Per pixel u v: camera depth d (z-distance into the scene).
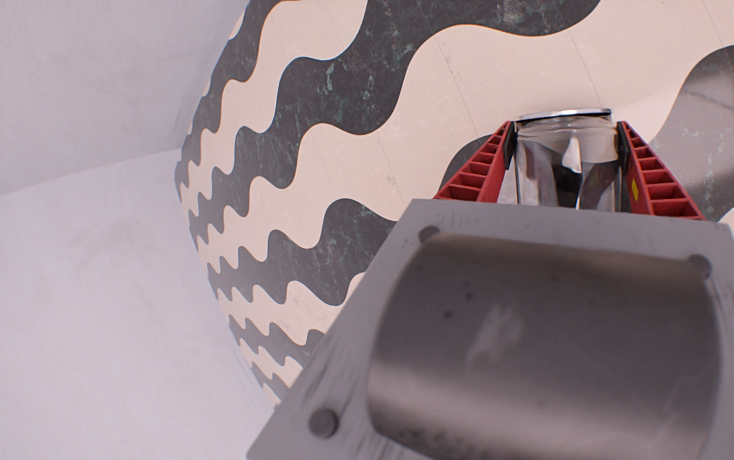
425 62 0.199
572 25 0.129
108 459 0.505
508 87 0.168
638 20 0.104
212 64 0.532
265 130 0.364
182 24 0.375
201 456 0.710
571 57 0.137
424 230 0.078
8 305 0.419
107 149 0.619
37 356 0.452
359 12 0.219
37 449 0.359
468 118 0.193
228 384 0.852
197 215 0.713
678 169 0.115
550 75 0.149
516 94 0.167
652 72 0.109
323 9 0.242
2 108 0.251
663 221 0.051
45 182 0.546
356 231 0.304
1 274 0.417
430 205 0.088
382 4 0.203
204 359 0.819
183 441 0.689
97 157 0.623
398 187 0.252
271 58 0.315
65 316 0.542
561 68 0.143
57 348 0.503
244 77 0.366
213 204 0.590
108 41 0.311
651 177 0.087
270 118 0.349
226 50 0.383
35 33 0.199
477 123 0.190
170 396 0.708
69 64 0.294
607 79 0.128
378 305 0.067
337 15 0.234
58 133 0.424
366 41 0.225
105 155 0.640
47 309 0.506
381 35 0.214
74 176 0.616
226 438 0.789
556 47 0.140
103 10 0.252
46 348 0.478
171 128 0.716
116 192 0.712
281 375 0.653
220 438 0.775
